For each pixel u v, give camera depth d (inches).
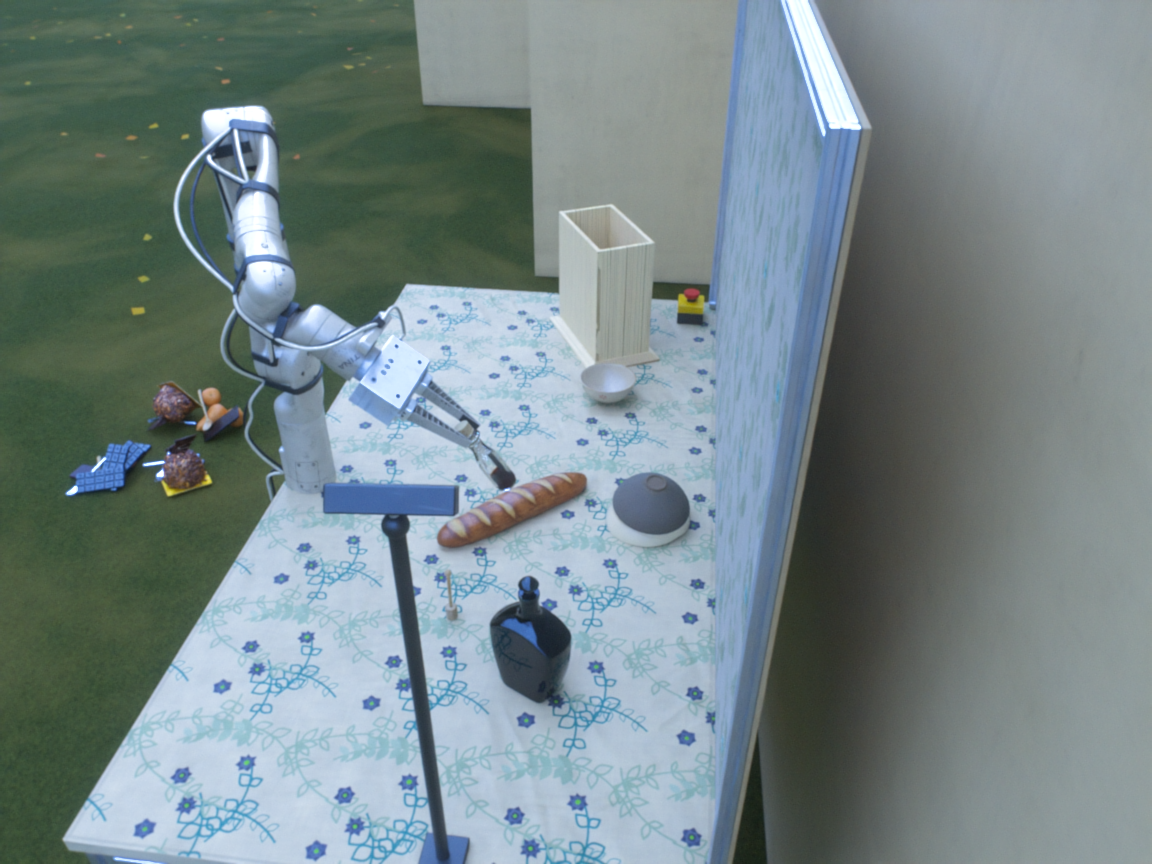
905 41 48.86
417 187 208.66
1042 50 30.57
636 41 145.18
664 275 167.76
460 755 53.41
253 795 51.28
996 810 30.35
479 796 51.24
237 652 59.72
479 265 174.86
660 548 67.91
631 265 83.93
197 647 60.06
